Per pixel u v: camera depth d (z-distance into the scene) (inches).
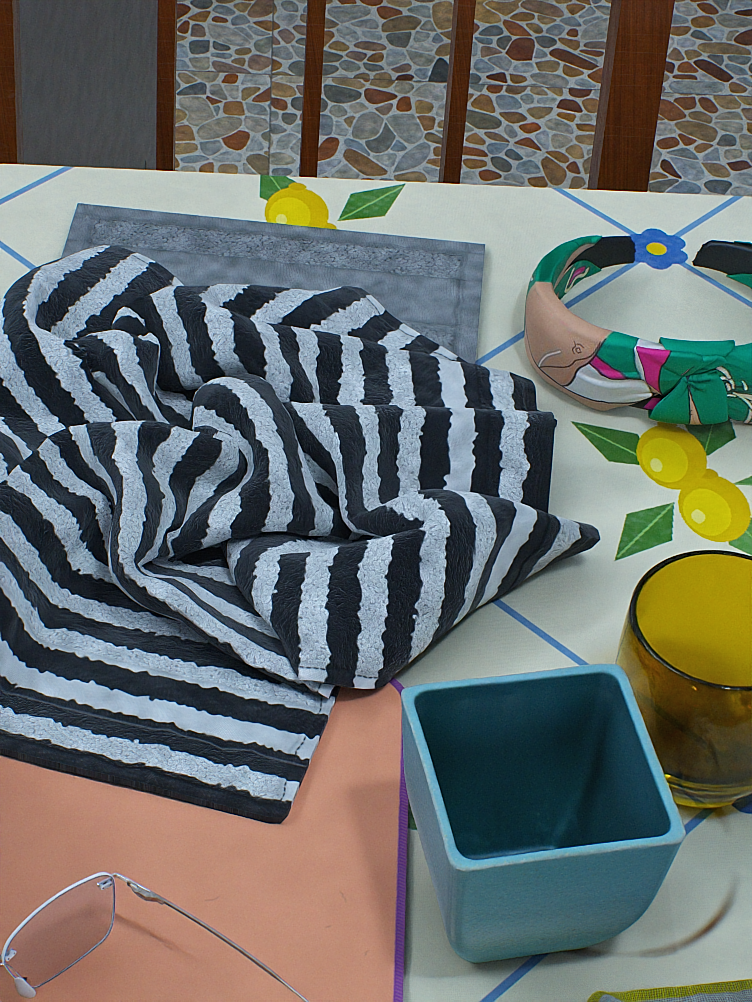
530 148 103.06
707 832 38.40
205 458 41.08
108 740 38.60
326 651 39.17
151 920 36.30
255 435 41.30
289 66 106.42
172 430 41.10
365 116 104.00
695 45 109.83
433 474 42.78
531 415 43.06
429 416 42.73
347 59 107.13
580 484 44.13
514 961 36.32
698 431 45.41
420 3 110.90
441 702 35.63
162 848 37.30
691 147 103.90
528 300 45.88
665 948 36.68
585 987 36.06
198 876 36.96
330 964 35.93
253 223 48.95
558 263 46.64
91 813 37.71
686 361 44.09
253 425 41.44
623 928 35.49
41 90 73.19
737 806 38.83
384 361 44.84
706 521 43.64
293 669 39.27
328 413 42.02
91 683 39.44
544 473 43.07
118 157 85.68
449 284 47.91
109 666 39.71
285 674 39.29
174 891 36.72
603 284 48.50
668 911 37.20
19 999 35.13
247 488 40.82
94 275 45.93
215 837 37.53
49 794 37.93
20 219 48.81
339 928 36.42
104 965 35.66
